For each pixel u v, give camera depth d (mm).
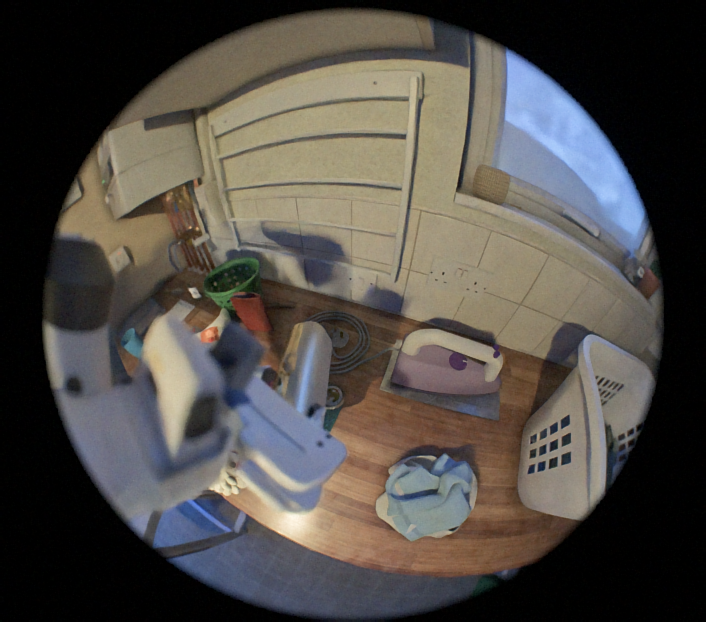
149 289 634
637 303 154
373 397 403
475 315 470
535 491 161
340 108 248
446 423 353
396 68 156
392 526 211
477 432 330
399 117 234
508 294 388
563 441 195
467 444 315
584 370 159
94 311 55
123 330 479
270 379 245
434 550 164
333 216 438
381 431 351
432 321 546
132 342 362
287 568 437
